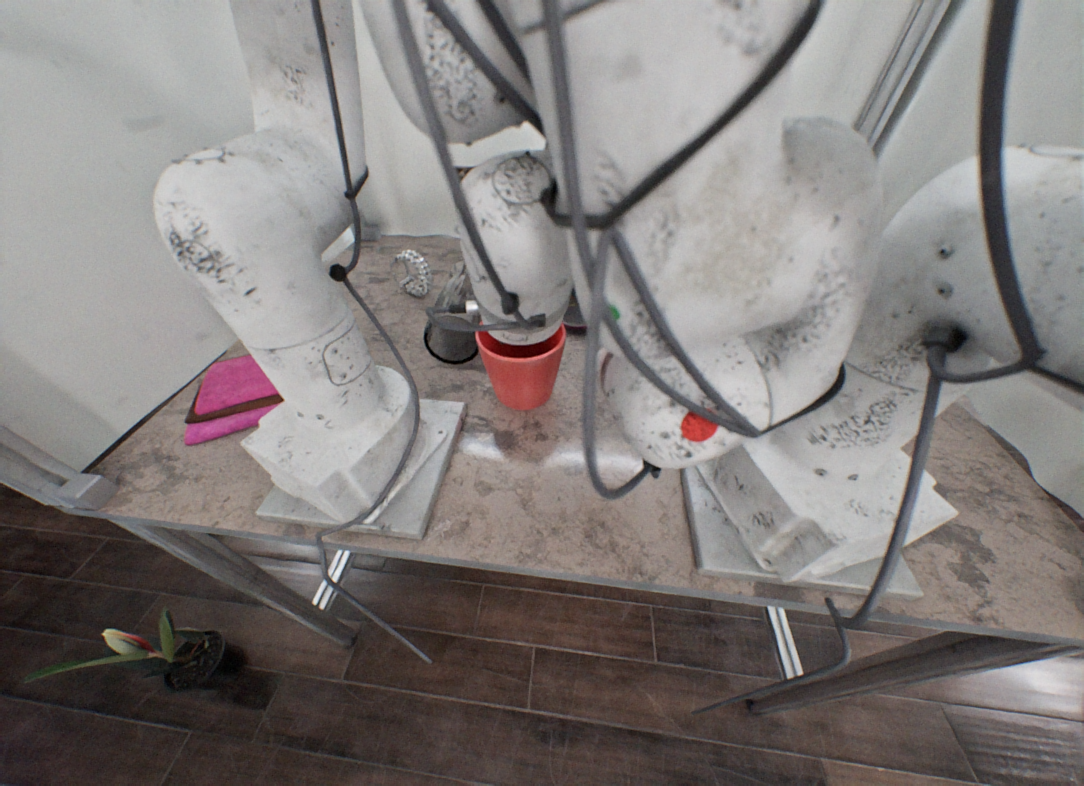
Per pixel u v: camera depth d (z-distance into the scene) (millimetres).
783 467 292
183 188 195
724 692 843
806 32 93
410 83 155
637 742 789
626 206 112
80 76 400
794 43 93
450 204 825
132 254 453
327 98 263
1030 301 148
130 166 448
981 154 108
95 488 384
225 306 235
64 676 905
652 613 960
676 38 87
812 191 126
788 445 288
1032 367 147
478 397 489
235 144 226
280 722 831
